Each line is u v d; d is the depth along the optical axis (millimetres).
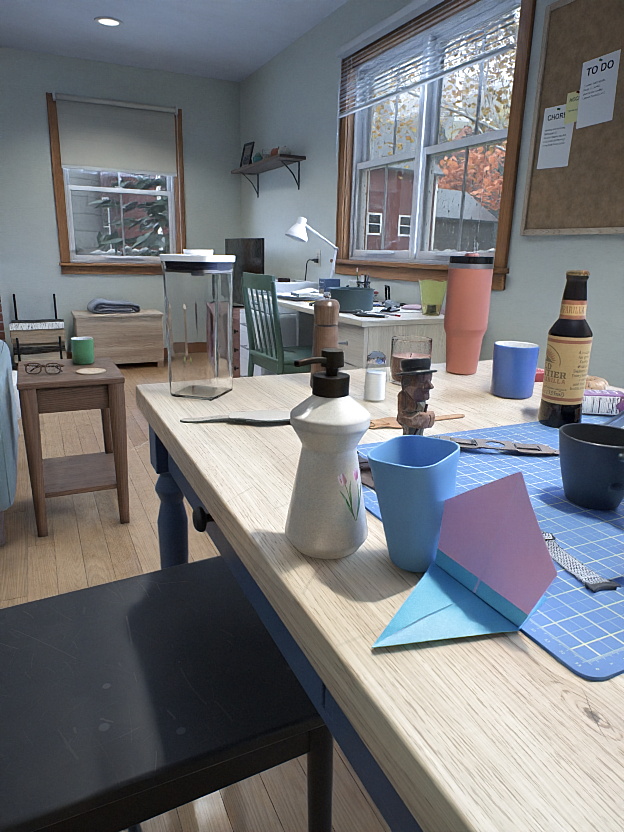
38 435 1979
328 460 479
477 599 431
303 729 713
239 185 5345
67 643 835
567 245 2172
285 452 759
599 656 382
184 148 5068
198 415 915
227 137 5195
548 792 287
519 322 2423
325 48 3690
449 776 295
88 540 2062
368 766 443
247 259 4624
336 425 461
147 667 791
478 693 351
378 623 415
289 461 727
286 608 464
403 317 2461
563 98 2112
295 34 3955
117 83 4732
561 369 858
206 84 5014
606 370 2071
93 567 1891
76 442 3077
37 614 898
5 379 2034
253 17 3682
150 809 658
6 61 4391
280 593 473
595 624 415
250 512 584
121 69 4719
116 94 4749
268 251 4885
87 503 2356
